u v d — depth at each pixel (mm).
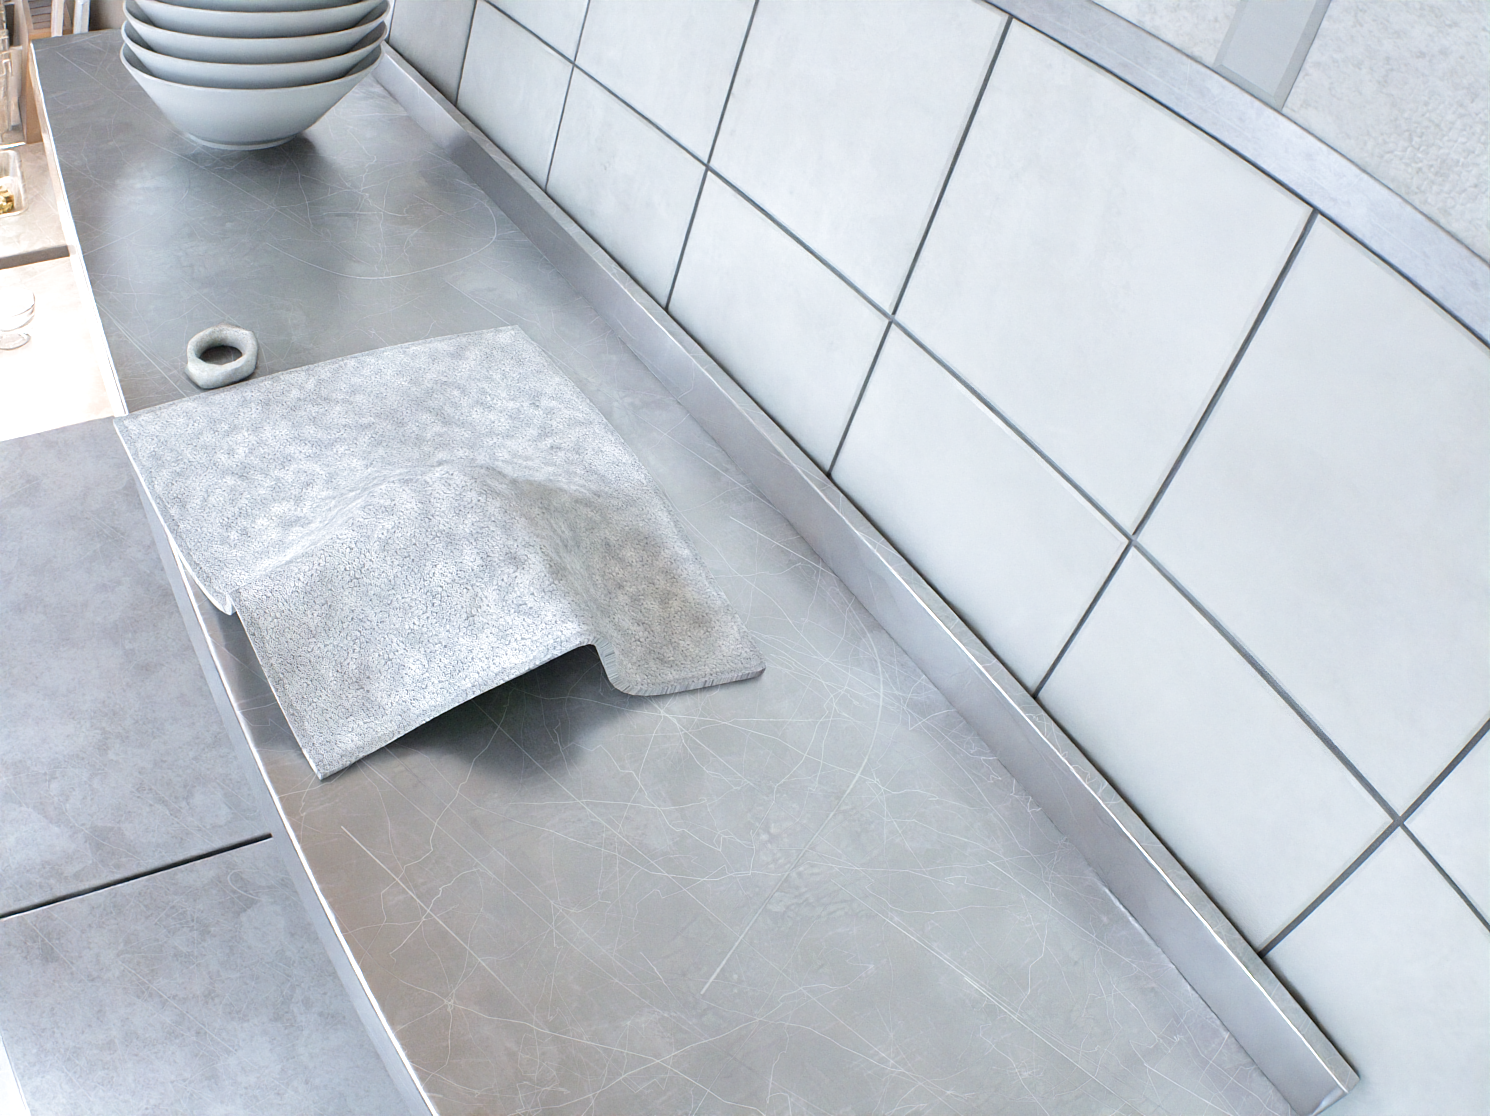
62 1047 693
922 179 480
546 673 470
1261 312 370
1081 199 417
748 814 445
